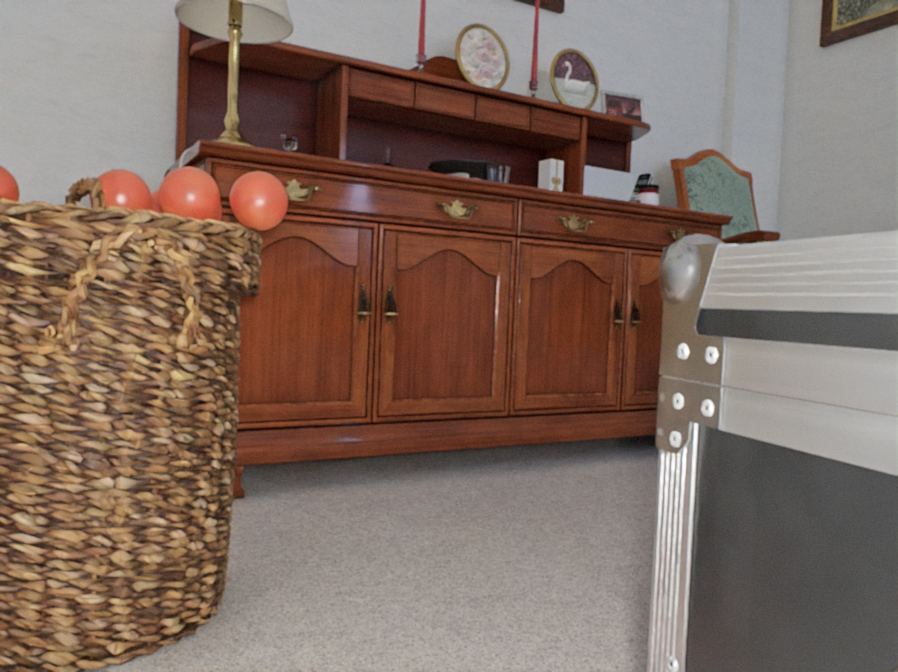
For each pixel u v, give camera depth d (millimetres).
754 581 318
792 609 298
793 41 3031
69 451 787
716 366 339
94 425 794
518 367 1929
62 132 1791
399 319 1752
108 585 820
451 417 1833
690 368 357
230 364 955
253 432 1578
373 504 1547
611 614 1036
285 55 1833
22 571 782
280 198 952
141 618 846
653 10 2742
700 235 366
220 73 1921
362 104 1977
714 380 340
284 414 1616
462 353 1847
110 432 807
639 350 2155
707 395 344
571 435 1999
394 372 1754
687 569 358
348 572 1154
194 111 1894
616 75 2670
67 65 1788
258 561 1186
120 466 811
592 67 2401
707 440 349
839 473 278
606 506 1607
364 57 2175
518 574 1176
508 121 2155
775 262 308
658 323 2187
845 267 275
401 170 1699
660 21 2763
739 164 2952
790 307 300
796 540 297
